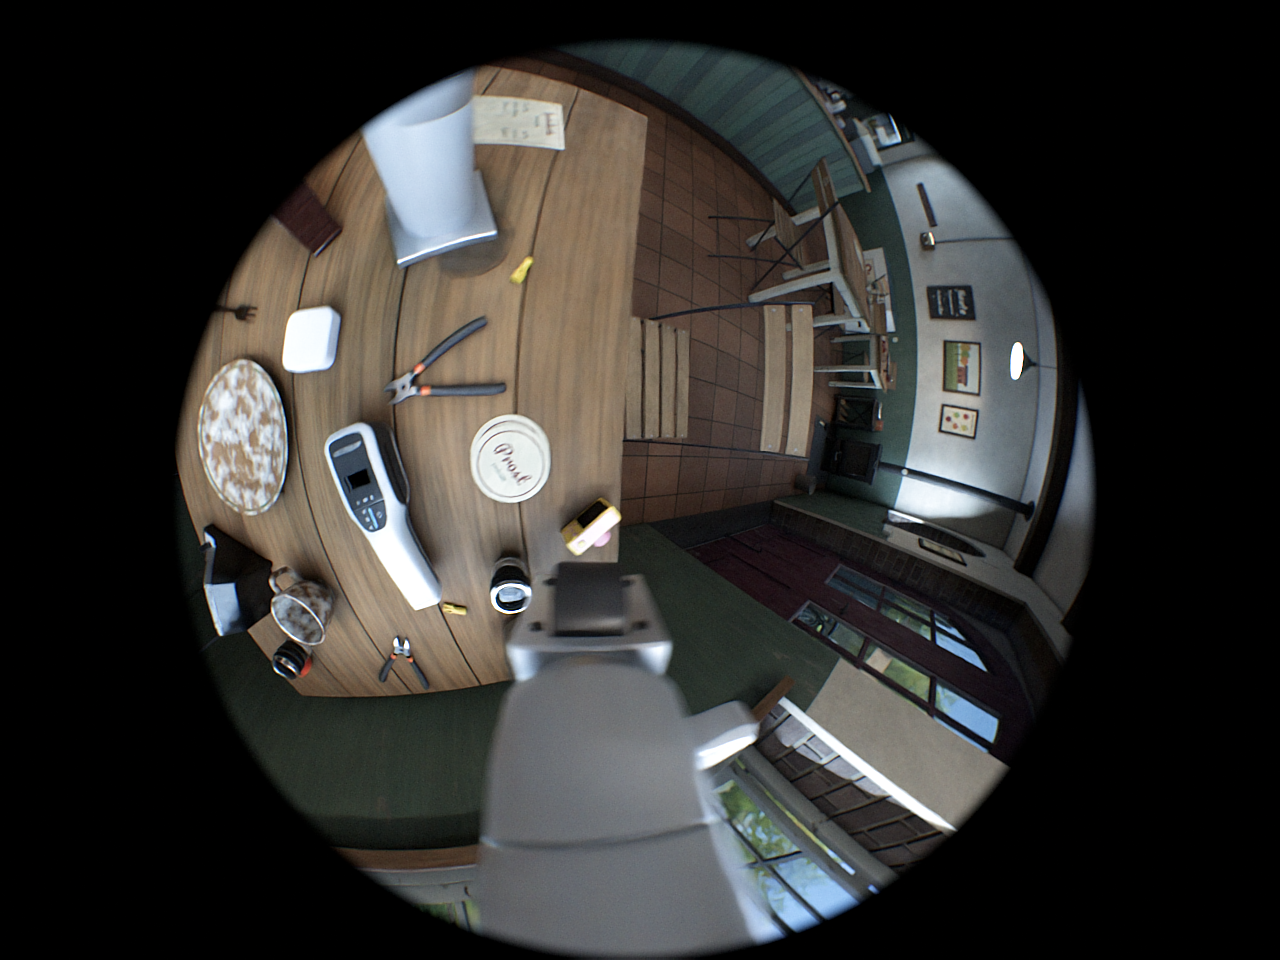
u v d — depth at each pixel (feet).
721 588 2.587
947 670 1.202
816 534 5.662
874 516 5.732
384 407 0.548
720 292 3.698
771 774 1.066
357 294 0.332
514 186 0.421
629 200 0.649
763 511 6.752
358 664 0.620
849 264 2.018
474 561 0.893
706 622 2.058
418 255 0.382
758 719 1.013
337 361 0.383
